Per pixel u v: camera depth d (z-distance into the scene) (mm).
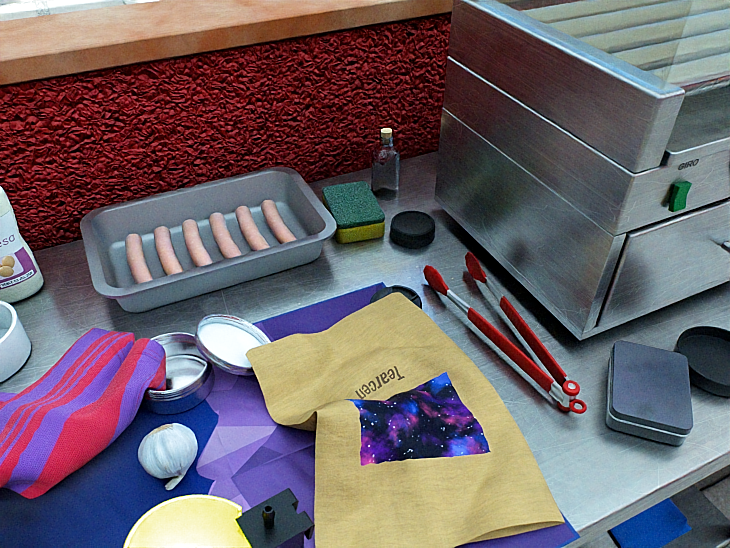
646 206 553
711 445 567
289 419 571
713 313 701
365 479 517
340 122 890
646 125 492
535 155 628
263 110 826
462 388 608
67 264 768
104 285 662
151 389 580
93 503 521
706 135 566
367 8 797
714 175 573
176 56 730
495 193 713
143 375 575
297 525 456
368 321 665
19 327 633
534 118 613
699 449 564
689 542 1111
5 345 611
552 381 594
